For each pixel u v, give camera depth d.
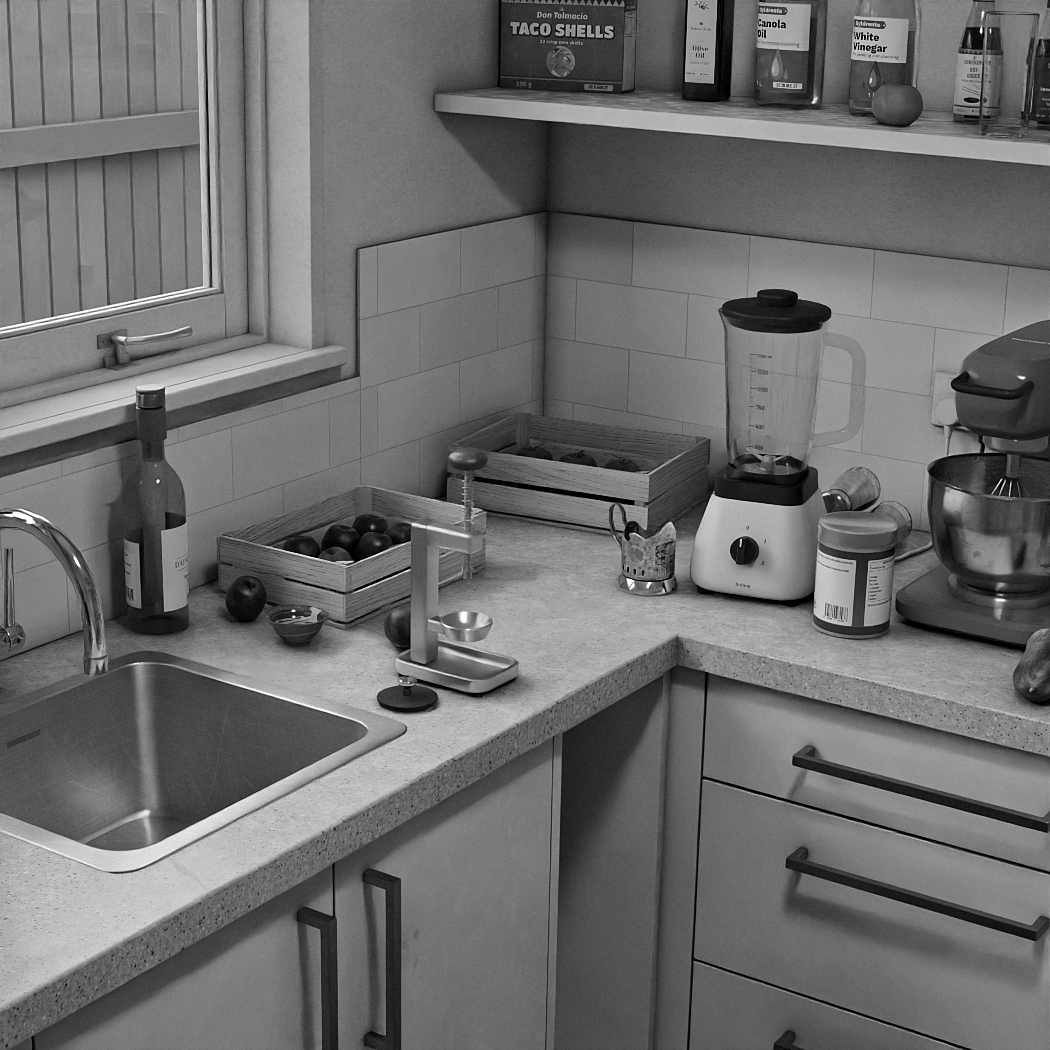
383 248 2.832
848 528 2.471
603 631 2.500
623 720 2.572
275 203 2.726
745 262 2.990
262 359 2.684
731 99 2.877
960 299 2.814
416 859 2.125
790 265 2.949
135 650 2.405
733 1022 2.608
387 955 2.053
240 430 2.647
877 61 2.639
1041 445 2.477
